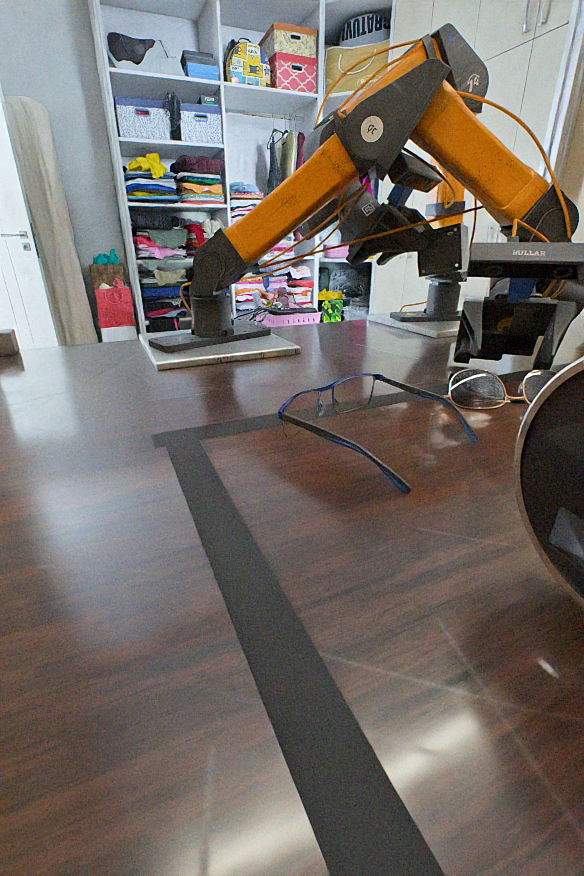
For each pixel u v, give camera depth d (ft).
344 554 0.726
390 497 0.888
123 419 1.296
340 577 0.676
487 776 0.418
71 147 9.415
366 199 2.102
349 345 2.211
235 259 1.890
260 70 8.852
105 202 10.098
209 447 1.112
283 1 8.595
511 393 1.494
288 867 0.357
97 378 1.699
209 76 8.491
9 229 8.513
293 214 1.800
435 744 0.446
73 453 1.086
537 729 0.458
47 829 0.380
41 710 0.482
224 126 8.902
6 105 7.883
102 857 0.362
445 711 0.478
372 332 2.531
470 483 0.936
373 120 1.549
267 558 0.718
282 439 1.155
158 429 1.223
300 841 0.373
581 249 1.363
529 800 0.398
